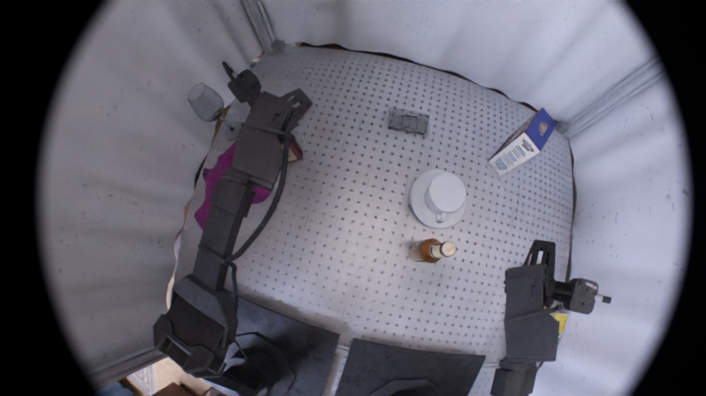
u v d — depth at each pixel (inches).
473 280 21.51
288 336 19.46
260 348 18.75
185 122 19.13
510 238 22.33
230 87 12.06
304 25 24.38
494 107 25.77
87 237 9.30
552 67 17.67
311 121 25.13
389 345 20.25
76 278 7.72
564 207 22.98
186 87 17.84
